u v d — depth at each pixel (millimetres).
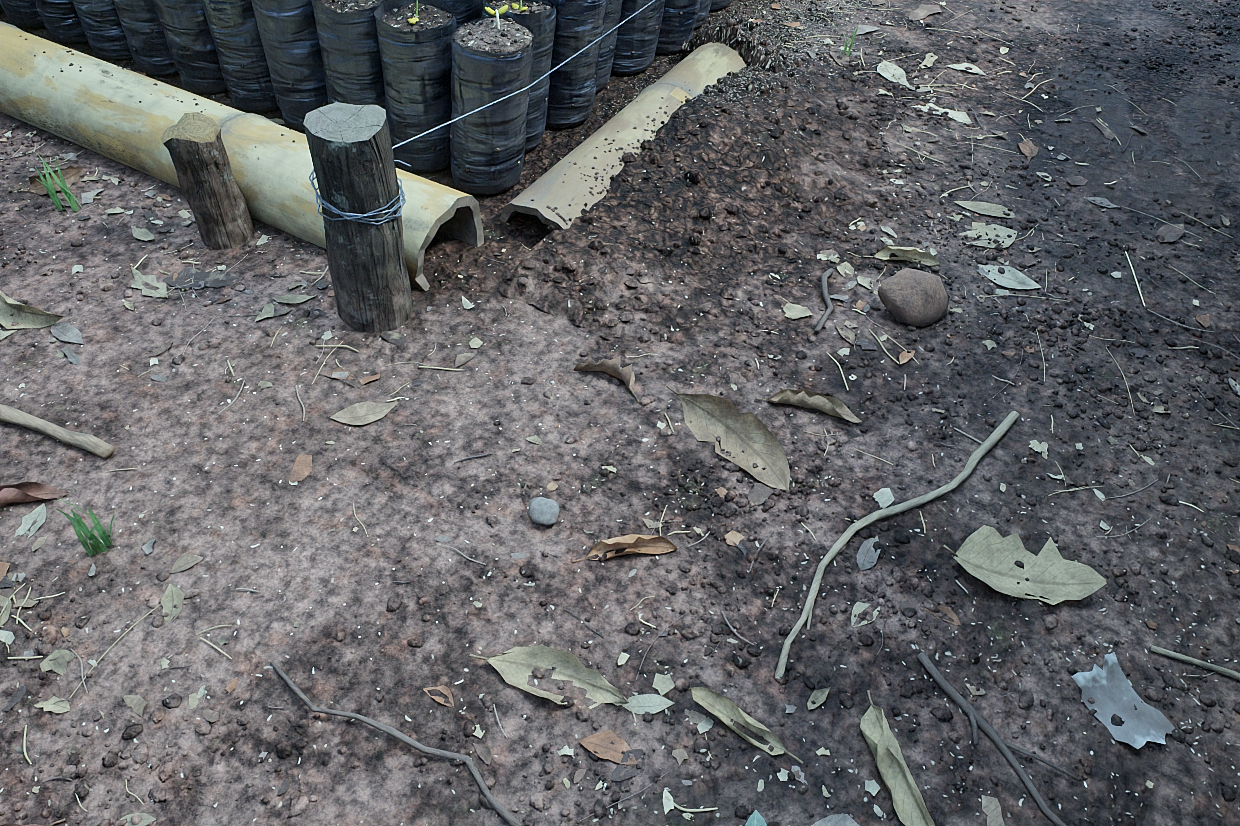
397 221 847
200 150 905
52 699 625
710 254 1004
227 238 980
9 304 901
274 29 1066
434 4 1032
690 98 1190
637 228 1014
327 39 1032
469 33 954
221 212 959
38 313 889
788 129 1162
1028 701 649
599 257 959
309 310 917
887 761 614
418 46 983
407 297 906
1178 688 664
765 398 857
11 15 1325
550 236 978
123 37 1258
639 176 1057
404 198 849
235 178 995
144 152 1048
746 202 1057
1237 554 746
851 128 1217
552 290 935
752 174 1085
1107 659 666
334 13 1002
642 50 1278
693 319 930
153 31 1203
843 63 1361
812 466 797
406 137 1067
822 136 1185
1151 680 667
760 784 604
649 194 1040
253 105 1179
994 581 722
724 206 1041
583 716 629
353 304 880
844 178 1113
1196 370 907
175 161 914
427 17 1001
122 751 603
